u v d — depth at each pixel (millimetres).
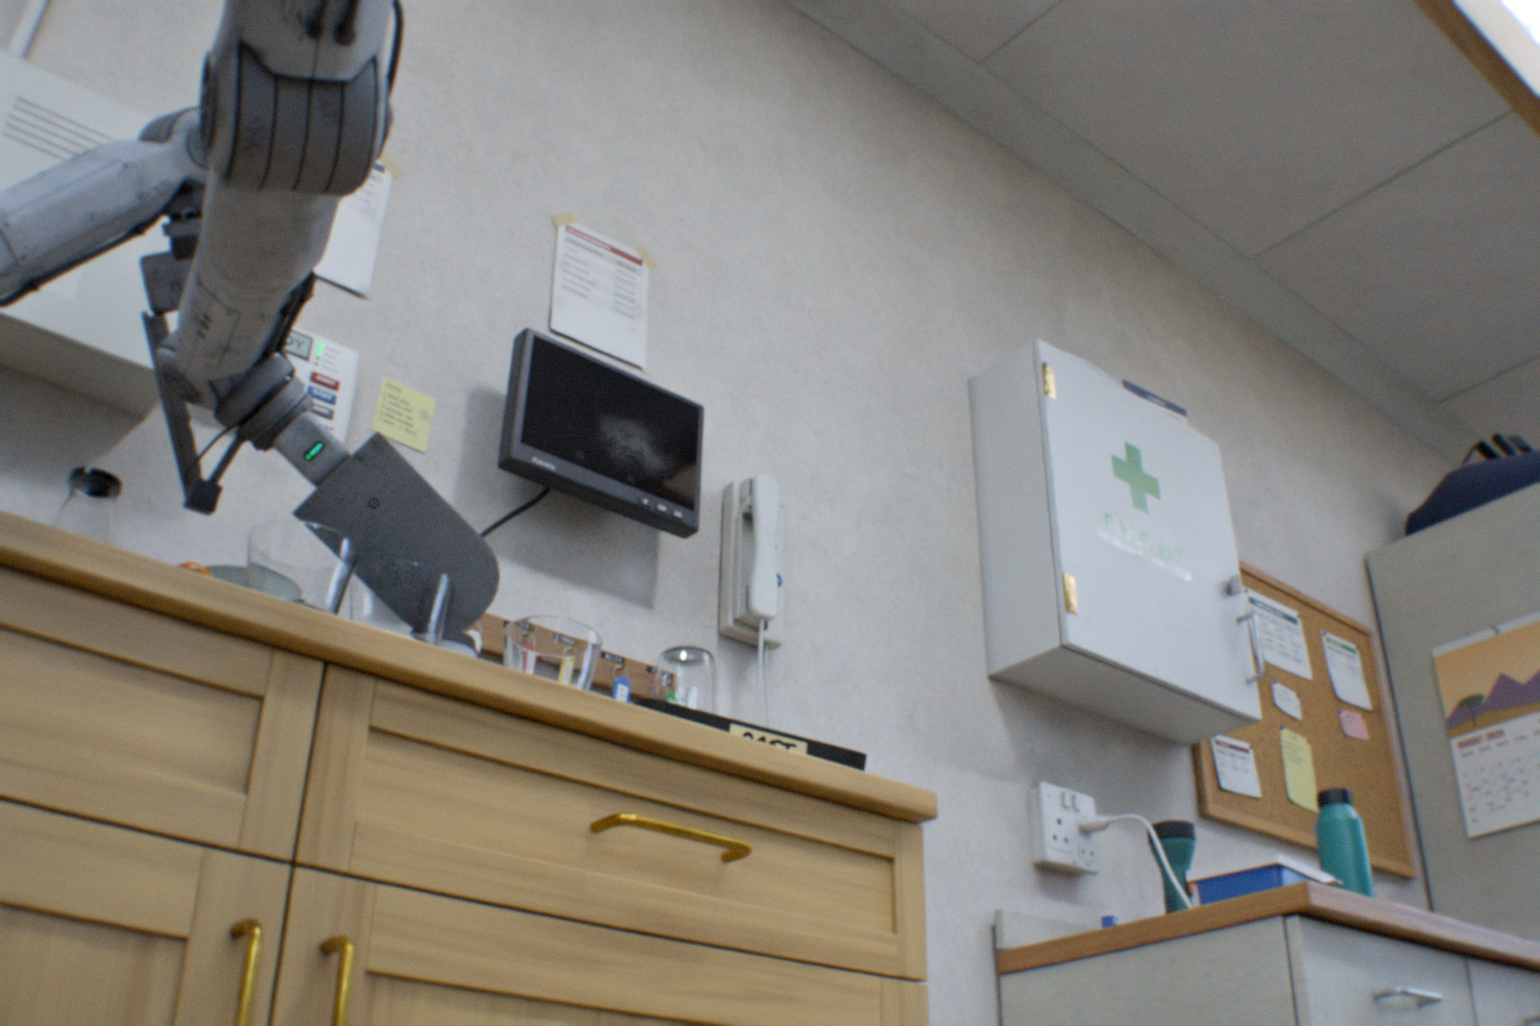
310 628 978
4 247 1036
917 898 1287
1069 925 1982
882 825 1294
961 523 2217
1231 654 2296
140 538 1350
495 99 1902
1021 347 2531
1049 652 2038
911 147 2550
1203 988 1625
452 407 1661
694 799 1166
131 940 844
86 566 888
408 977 950
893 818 1307
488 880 1016
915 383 2279
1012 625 2107
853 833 1267
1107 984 1734
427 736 1029
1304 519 3034
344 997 871
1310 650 2797
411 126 1784
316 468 1112
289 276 902
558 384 1671
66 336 1273
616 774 1125
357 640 999
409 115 1789
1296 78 2689
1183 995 1643
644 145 2068
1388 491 3414
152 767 894
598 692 1643
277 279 901
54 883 821
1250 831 2427
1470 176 2912
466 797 1038
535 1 2033
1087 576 2103
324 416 1509
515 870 1033
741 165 2201
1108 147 2876
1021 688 2159
